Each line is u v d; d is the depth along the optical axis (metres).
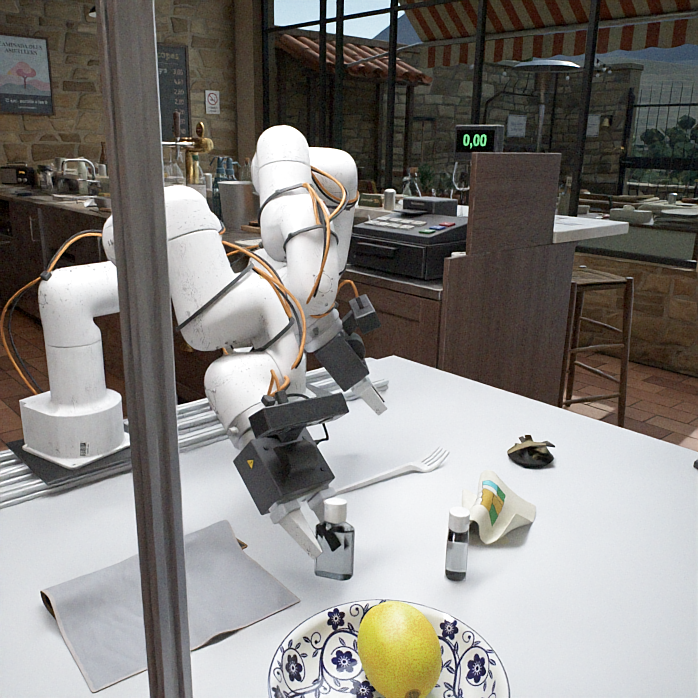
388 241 2.128
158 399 0.370
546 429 1.265
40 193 4.907
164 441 0.376
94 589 0.753
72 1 5.674
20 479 1.033
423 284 2.009
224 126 6.834
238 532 0.914
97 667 0.675
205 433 1.169
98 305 1.032
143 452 0.369
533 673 0.680
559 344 2.401
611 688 0.663
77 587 0.749
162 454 0.379
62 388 1.032
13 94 5.515
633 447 1.197
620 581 0.827
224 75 6.718
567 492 1.037
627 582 0.825
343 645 0.683
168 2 6.196
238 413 0.801
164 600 0.397
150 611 0.407
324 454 1.147
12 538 0.890
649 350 4.179
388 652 0.607
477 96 4.889
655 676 0.679
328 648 0.676
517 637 0.729
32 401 1.074
